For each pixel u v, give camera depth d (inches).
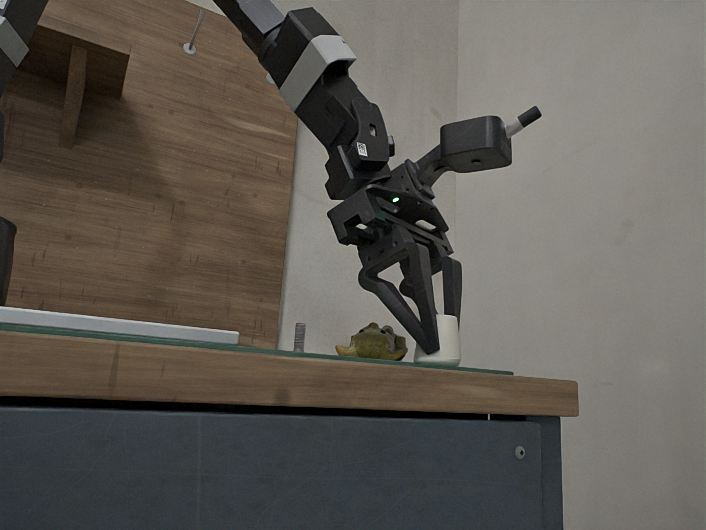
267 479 9.55
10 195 28.99
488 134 14.26
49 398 28.90
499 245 41.08
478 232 43.55
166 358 8.99
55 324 9.74
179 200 33.72
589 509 30.65
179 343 10.33
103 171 31.68
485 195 43.56
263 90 38.24
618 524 28.98
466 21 50.29
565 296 34.72
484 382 12.54
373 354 15.68
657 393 28.31
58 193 30.23
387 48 46.12
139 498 8.45
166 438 8.81
